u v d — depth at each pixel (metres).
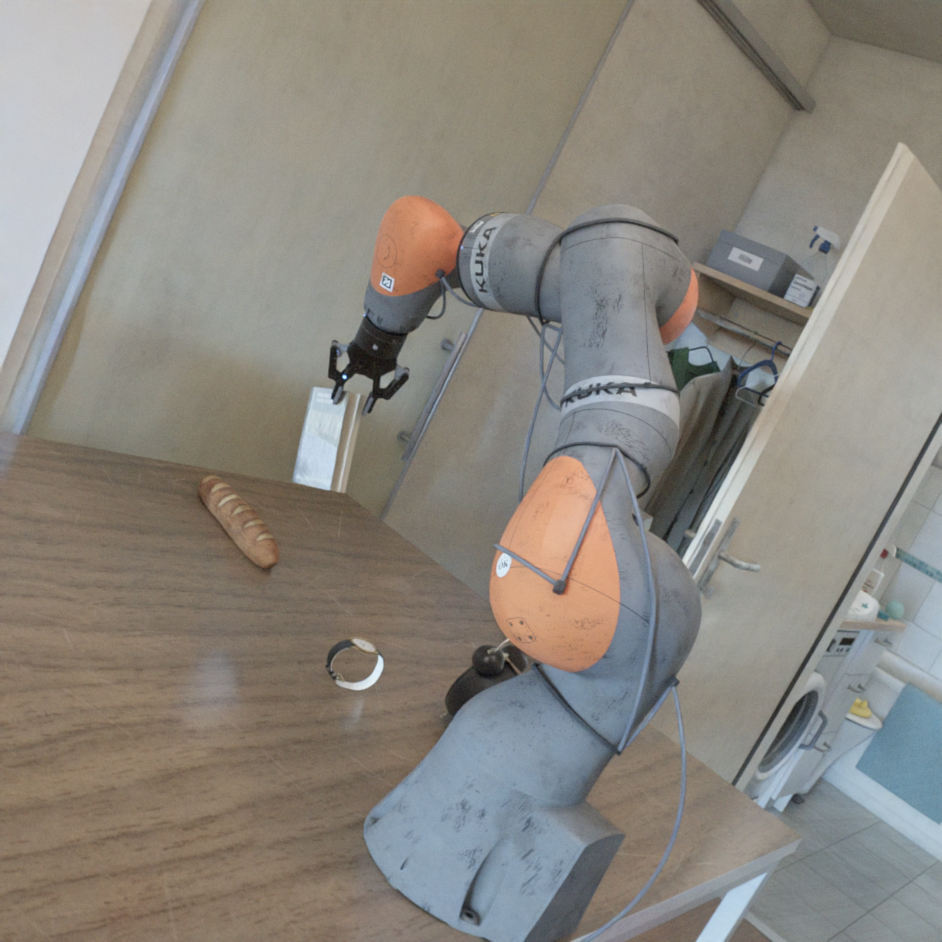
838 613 3.073
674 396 1.172
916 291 2.418
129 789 1.026
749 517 2.353
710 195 3.222
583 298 1.182
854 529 2.834
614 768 1.664
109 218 1.857
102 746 1.073
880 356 2.442
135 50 1.791
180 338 2.095
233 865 0.991
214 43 1.844
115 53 1.753
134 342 2.025
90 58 1.727
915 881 3.992
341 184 2.191
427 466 2.890
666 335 1.288
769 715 3.064
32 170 1.750
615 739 1.094
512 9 2.279
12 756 0.983
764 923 3.091
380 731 1.412
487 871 1.078
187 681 1.292
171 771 1.092
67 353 1.934
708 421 3.010
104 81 1.764
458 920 1.059
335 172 2.166
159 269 1.988
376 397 1.688
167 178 1.909
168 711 1.203
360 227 2.281
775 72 3.051
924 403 2.771
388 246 1.506
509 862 1.069
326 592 1.816
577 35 2.452
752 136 3.232
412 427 2.703
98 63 1.741
